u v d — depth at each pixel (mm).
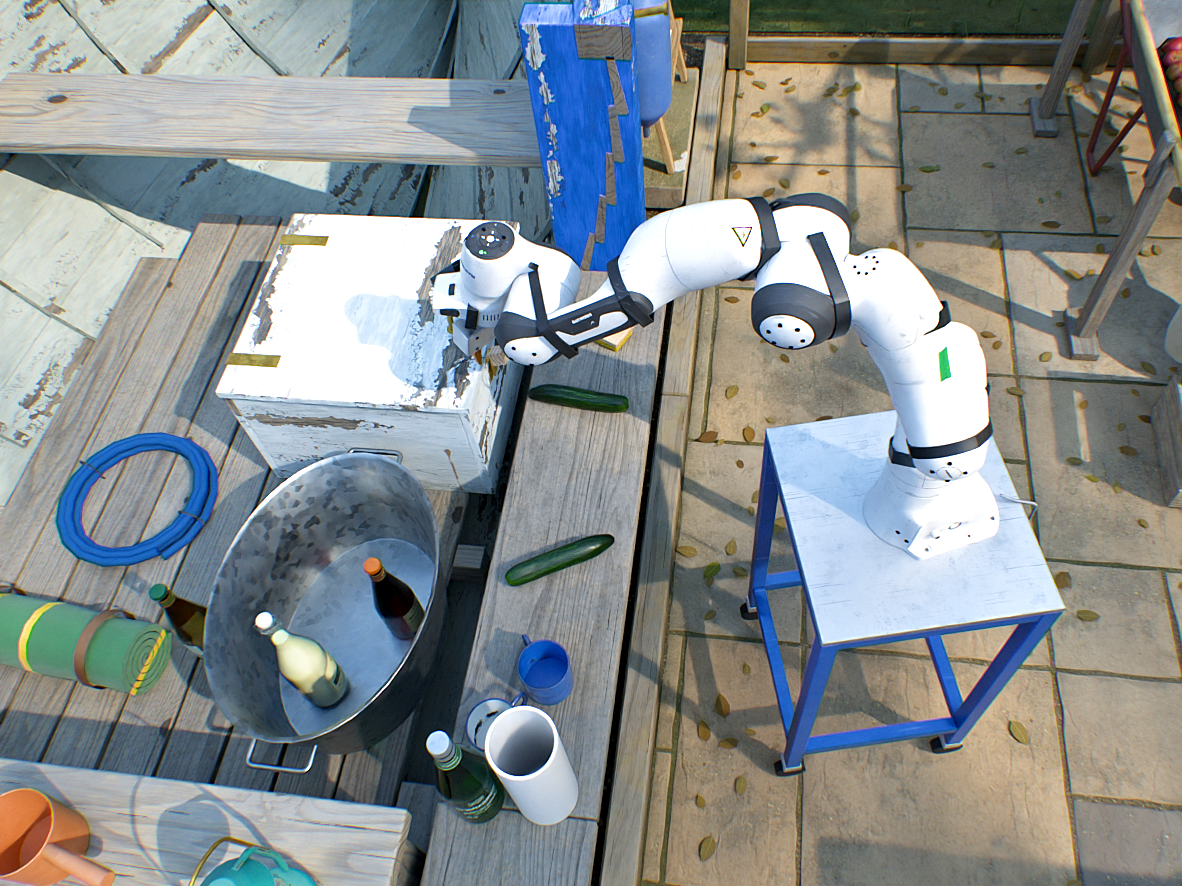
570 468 1763
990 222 3175
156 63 2495
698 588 2533
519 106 1989
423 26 3090
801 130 3501
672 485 2595
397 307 1823
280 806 1346
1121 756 2216
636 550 2606
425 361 1744
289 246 1939
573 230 1948
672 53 3148
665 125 3342
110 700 1763
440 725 1863
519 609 1616
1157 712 2265
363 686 1734
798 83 3651
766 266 1209
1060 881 2085
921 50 3597
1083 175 3267
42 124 2085
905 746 2269
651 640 2356
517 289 1387
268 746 1693
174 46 2528
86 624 1707
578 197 1872
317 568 1857
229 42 2635
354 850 1306
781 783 2244
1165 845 2108
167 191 2512
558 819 1406
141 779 1383
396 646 1772
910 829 2167
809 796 2223
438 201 2894
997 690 1878
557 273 1391
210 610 1583
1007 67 3606
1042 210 3186
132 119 2070
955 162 3345
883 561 1622
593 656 1559
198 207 2571
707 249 1197
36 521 1996
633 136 1732
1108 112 3424
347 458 1732
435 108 2007
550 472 1762
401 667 1518
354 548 1893
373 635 1787
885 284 1180
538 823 1412
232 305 2295
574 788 1396
